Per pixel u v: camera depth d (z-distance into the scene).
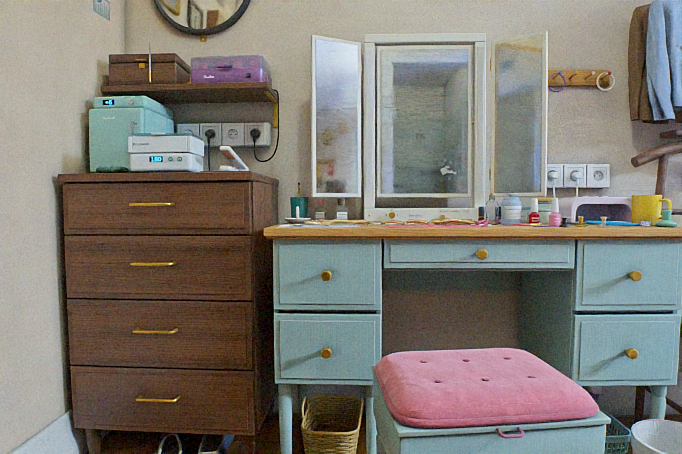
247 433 1.329
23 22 1.181
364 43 1.593
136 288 1.319
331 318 1.259
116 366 1.348
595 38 1.637
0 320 1.112
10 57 1.139
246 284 1.306
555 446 0.810
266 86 1.492
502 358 1.021
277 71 1.696
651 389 1.276
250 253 1.301
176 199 1.299
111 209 1.310
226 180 1.286
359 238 1.230
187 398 1.329
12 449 1.140
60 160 1.350
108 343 1.332
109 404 1.342
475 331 1.714
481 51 1.574
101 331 1.331
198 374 1.326
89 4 1.481
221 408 1.326
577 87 1.649
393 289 1.689
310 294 1.256
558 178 1.622
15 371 1.160
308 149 1.706
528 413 0.803
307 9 1.678
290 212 1.721
